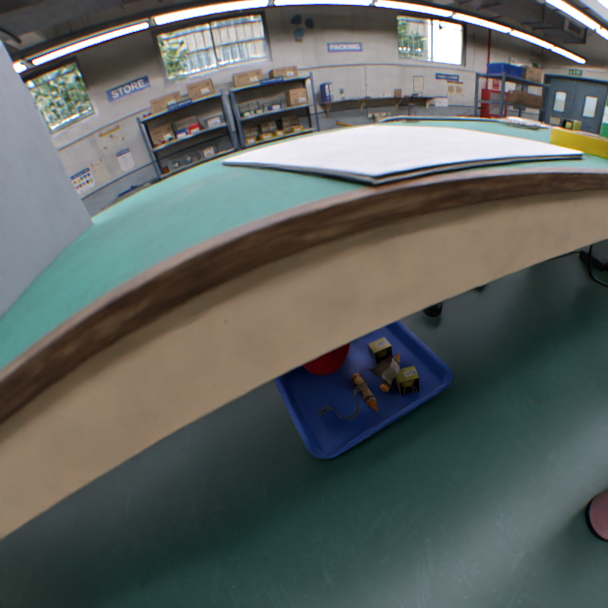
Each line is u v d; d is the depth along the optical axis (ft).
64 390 0.179
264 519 1.083
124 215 0.487
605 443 1.291
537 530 1.054
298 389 1.528
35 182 0.293
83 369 0.188
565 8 5.168
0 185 0.192
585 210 0.534
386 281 0.378
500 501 1.145
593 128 15.318
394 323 1.752
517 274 2.283
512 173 0.353
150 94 6.192
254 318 0.297
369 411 1.437
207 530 1.022
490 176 0.337
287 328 0.334
